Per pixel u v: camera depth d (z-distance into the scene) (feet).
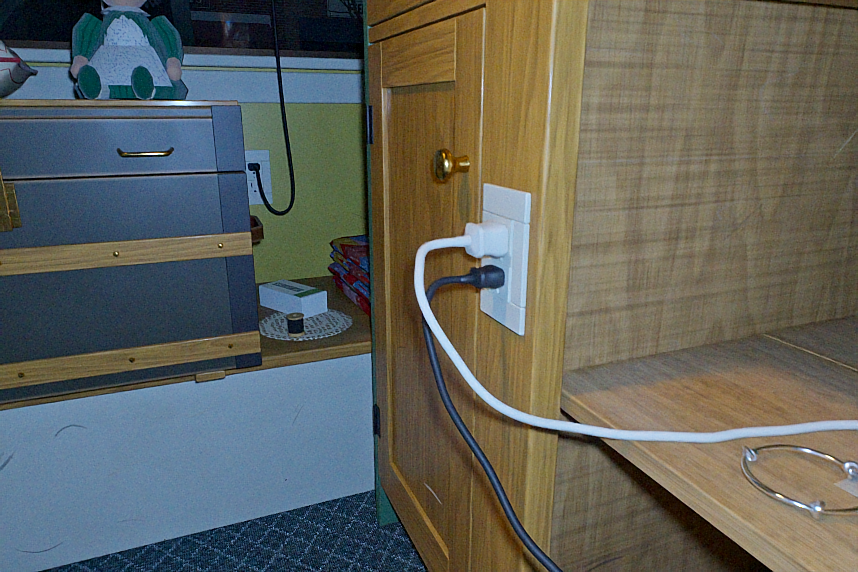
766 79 1.774
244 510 3.260
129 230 2.456
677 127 1.693
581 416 1.569
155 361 2.610
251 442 3.172
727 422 1.473
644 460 1.358
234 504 3.228
